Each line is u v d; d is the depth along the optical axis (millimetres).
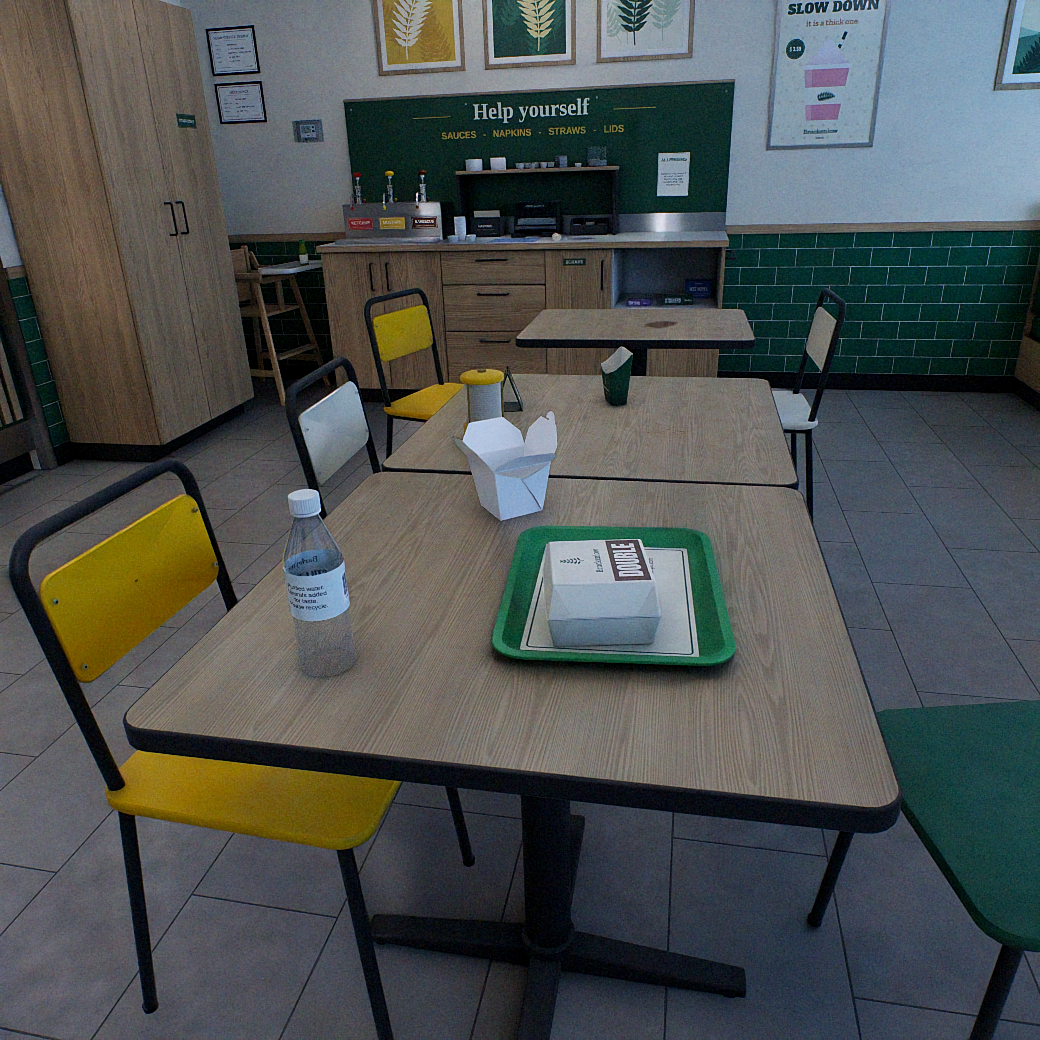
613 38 4267
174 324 3890
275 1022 1299
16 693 2167
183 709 834
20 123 3358
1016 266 4321
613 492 1351
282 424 4450
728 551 1133
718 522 1225
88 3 3226
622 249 4640
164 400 3847
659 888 1519
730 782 711
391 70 4543
